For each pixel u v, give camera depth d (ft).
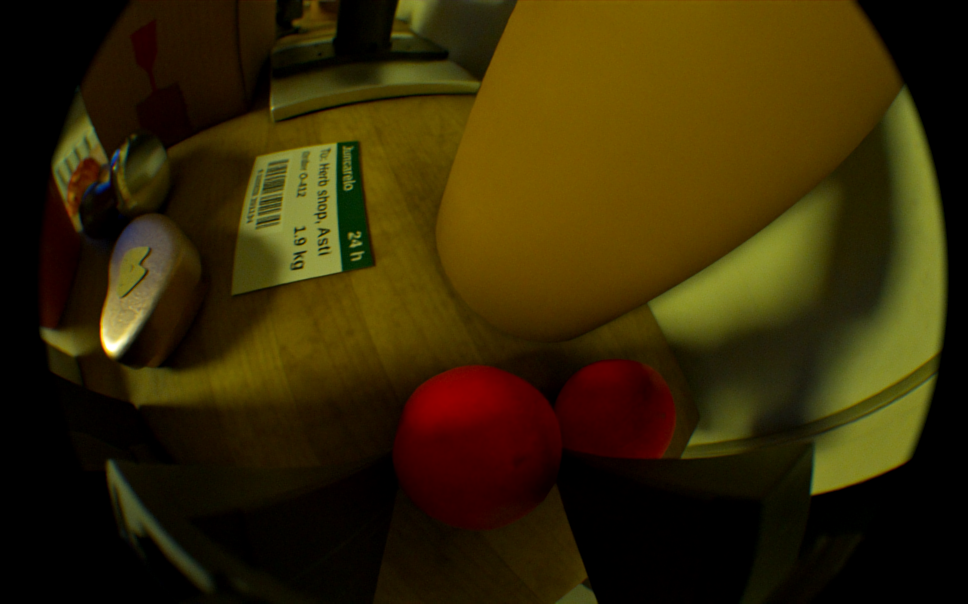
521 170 0.212
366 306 0.347
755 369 0.384
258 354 0.251
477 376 0.235
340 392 0.281
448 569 0.203
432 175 0.511
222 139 0.345
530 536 0.261
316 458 0.227
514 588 0.203
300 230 0.349
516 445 0.178
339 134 0.476
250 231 0.309
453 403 0.202
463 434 0.180
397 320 0.356
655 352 0.518
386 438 0.276
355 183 0.429
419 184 0.487
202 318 0.223
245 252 0.293
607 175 0.166
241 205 0.320
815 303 0.240
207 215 0.279
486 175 0.251
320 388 0.272
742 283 0.397
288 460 0.208
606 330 0.490
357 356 0.312
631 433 0.232
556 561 0.243
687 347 0.552
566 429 0.283
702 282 0.486
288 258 0.323
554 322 0.343
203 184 0.291
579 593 1.572
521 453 0.176
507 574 0.217
